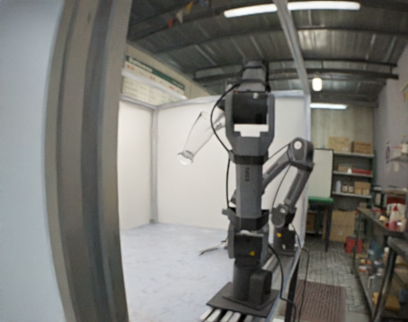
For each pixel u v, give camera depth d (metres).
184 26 2.159
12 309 0.105
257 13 1.872
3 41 0.069
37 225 0.070
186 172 1.519
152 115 1.493
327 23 1.848
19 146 0.068
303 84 0.966
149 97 1.987
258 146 0.379
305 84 0.964
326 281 2.600
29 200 0.070
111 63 0.077
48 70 0.056
